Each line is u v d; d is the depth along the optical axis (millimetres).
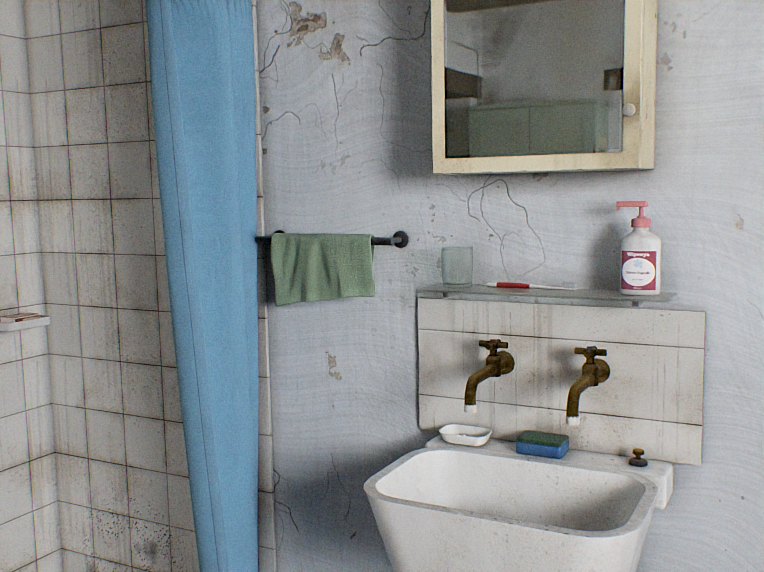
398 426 1898
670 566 1644
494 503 1650
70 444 2412
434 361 1823
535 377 1717
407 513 1417
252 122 1889
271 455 2074
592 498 1562
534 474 1618
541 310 1694
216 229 1824
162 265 2164
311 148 1922
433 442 1757
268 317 2037
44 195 2342
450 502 1686
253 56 1866
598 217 1629
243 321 1859
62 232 2325
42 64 2285
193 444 1783
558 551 1299
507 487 1641
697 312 1552
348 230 1902
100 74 2188
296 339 2006
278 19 1924
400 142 1812
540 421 1723
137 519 2317
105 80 2182
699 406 1570
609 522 1541
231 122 1785
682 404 1584
